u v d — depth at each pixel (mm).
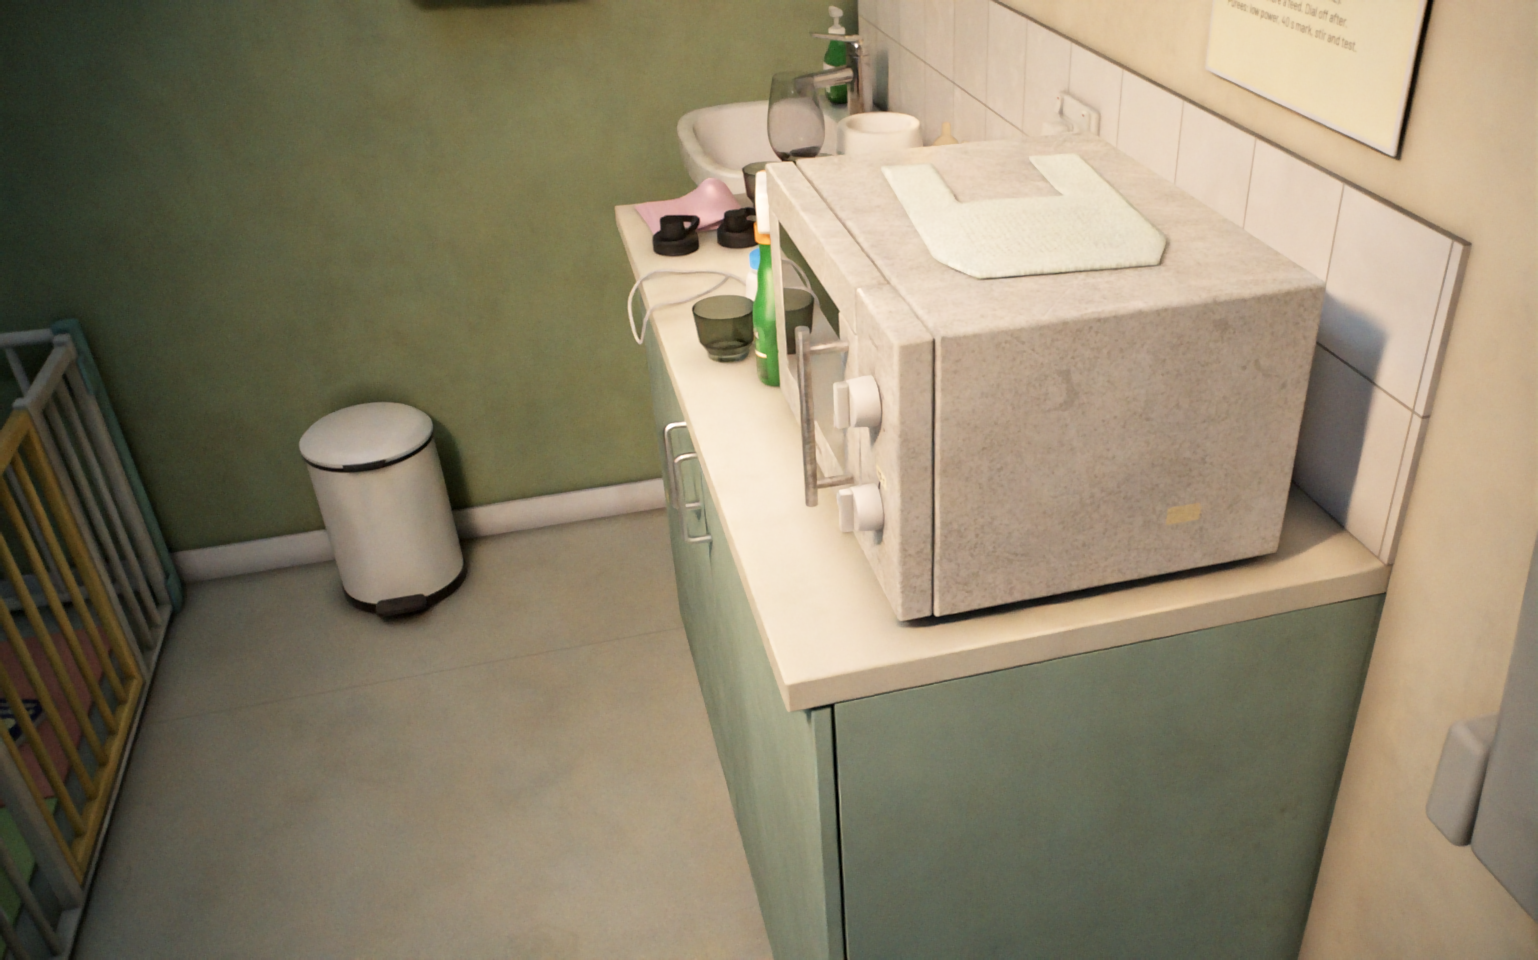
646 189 2594
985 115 1930
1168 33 1381
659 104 2514
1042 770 1164
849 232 1129
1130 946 1346
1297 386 1053
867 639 1070
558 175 2530
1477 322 999
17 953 1771
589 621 2611
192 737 2327
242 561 2749
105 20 2180
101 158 2287
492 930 1951
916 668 1055
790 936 1504
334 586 2725
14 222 2300
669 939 1933
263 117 2327
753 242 1853
